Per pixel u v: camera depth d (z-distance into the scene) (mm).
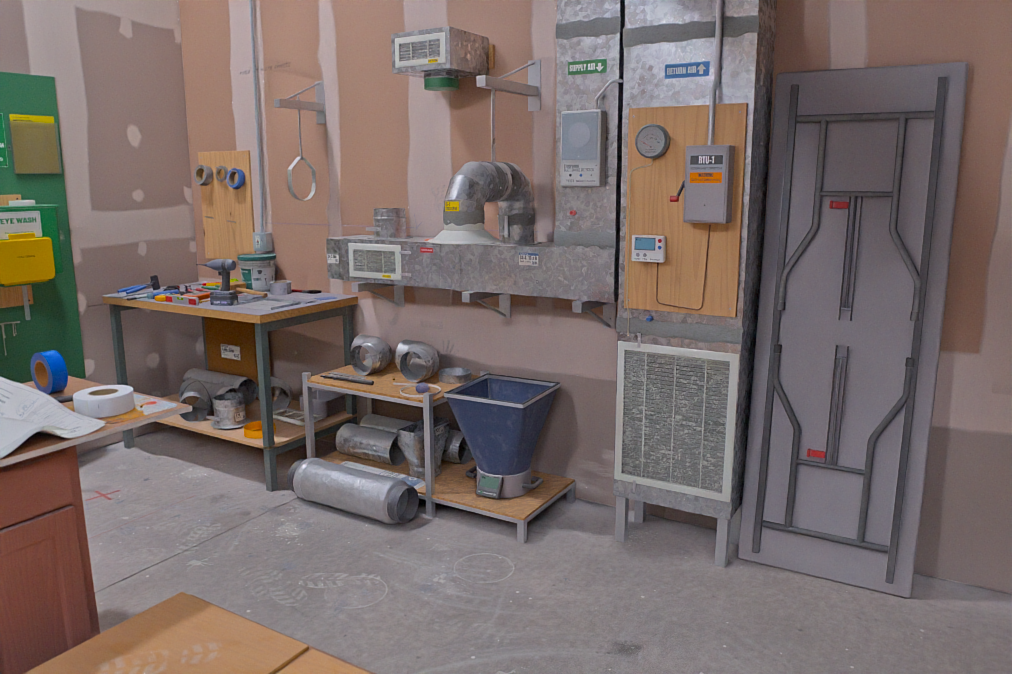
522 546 3076
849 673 2253
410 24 3550
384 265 3509
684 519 3259
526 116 3323
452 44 3110
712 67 2595
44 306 3851
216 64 4263
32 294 3793
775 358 2789
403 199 3743
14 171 3659
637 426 2970
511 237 3199
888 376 2621
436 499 3303
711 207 2583
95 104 3985
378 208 3643
